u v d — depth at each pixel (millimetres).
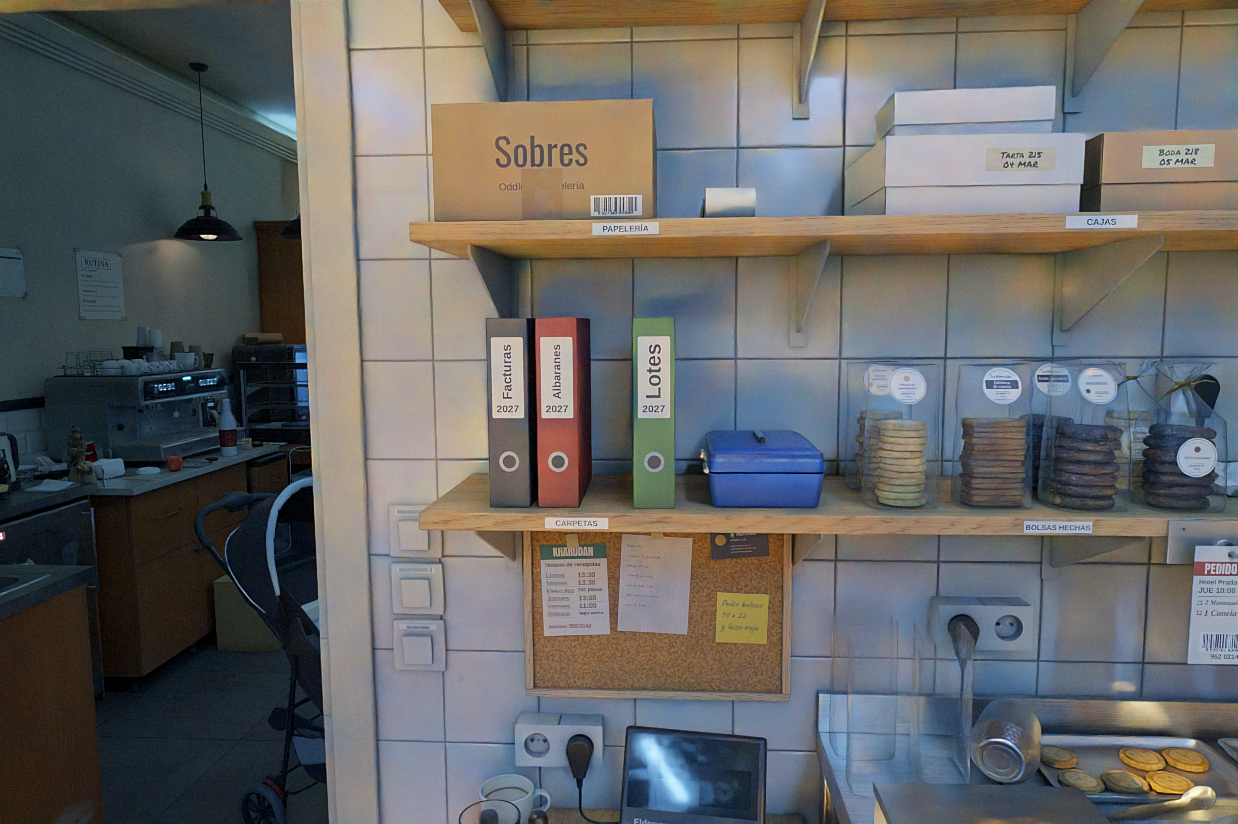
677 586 1261
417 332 1261
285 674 3704
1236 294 1182
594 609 1273
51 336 3966
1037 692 1262
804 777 1297
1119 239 1007
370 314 1263
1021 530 964
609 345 1245
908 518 971
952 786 980
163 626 3634
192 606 3852
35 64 3866
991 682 1263
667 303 1233
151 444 3876
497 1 1093
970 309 1207
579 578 1269
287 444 5036
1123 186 946
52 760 2051
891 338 1218
